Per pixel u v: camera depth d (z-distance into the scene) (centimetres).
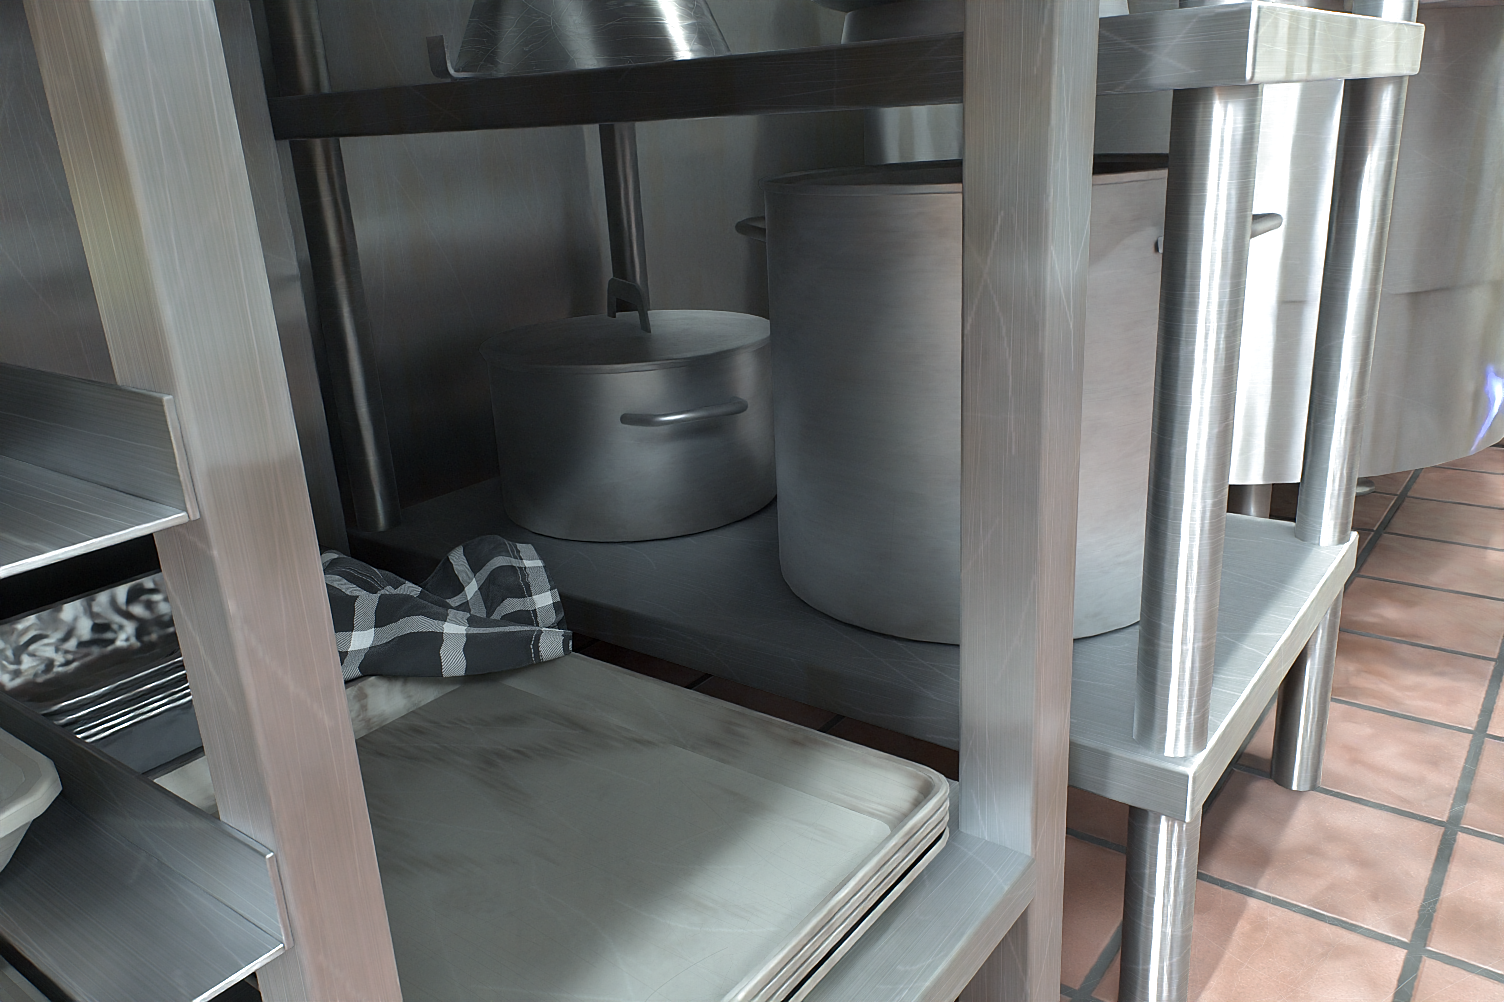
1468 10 94.3
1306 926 73.3
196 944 22.6
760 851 50.7
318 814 22.4
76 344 80.8
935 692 63.6
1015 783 52.7
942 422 64.4
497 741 61.0
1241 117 46.6
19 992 31.1
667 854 50.8
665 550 86.9
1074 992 68.8
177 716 64.2
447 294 105.3
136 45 17.7
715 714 59.0
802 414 70.8
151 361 19.3
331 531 88.1
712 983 43.1
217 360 19.4
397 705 64.8
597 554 86.9
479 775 57.9
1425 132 96.8
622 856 50.9
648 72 62.4
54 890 24.6
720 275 136.3
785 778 55.8
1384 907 74.6
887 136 120.5
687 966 44.1
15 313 77.6
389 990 24.5
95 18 17.2
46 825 27.0
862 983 46.2
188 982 21.6
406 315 102.1
